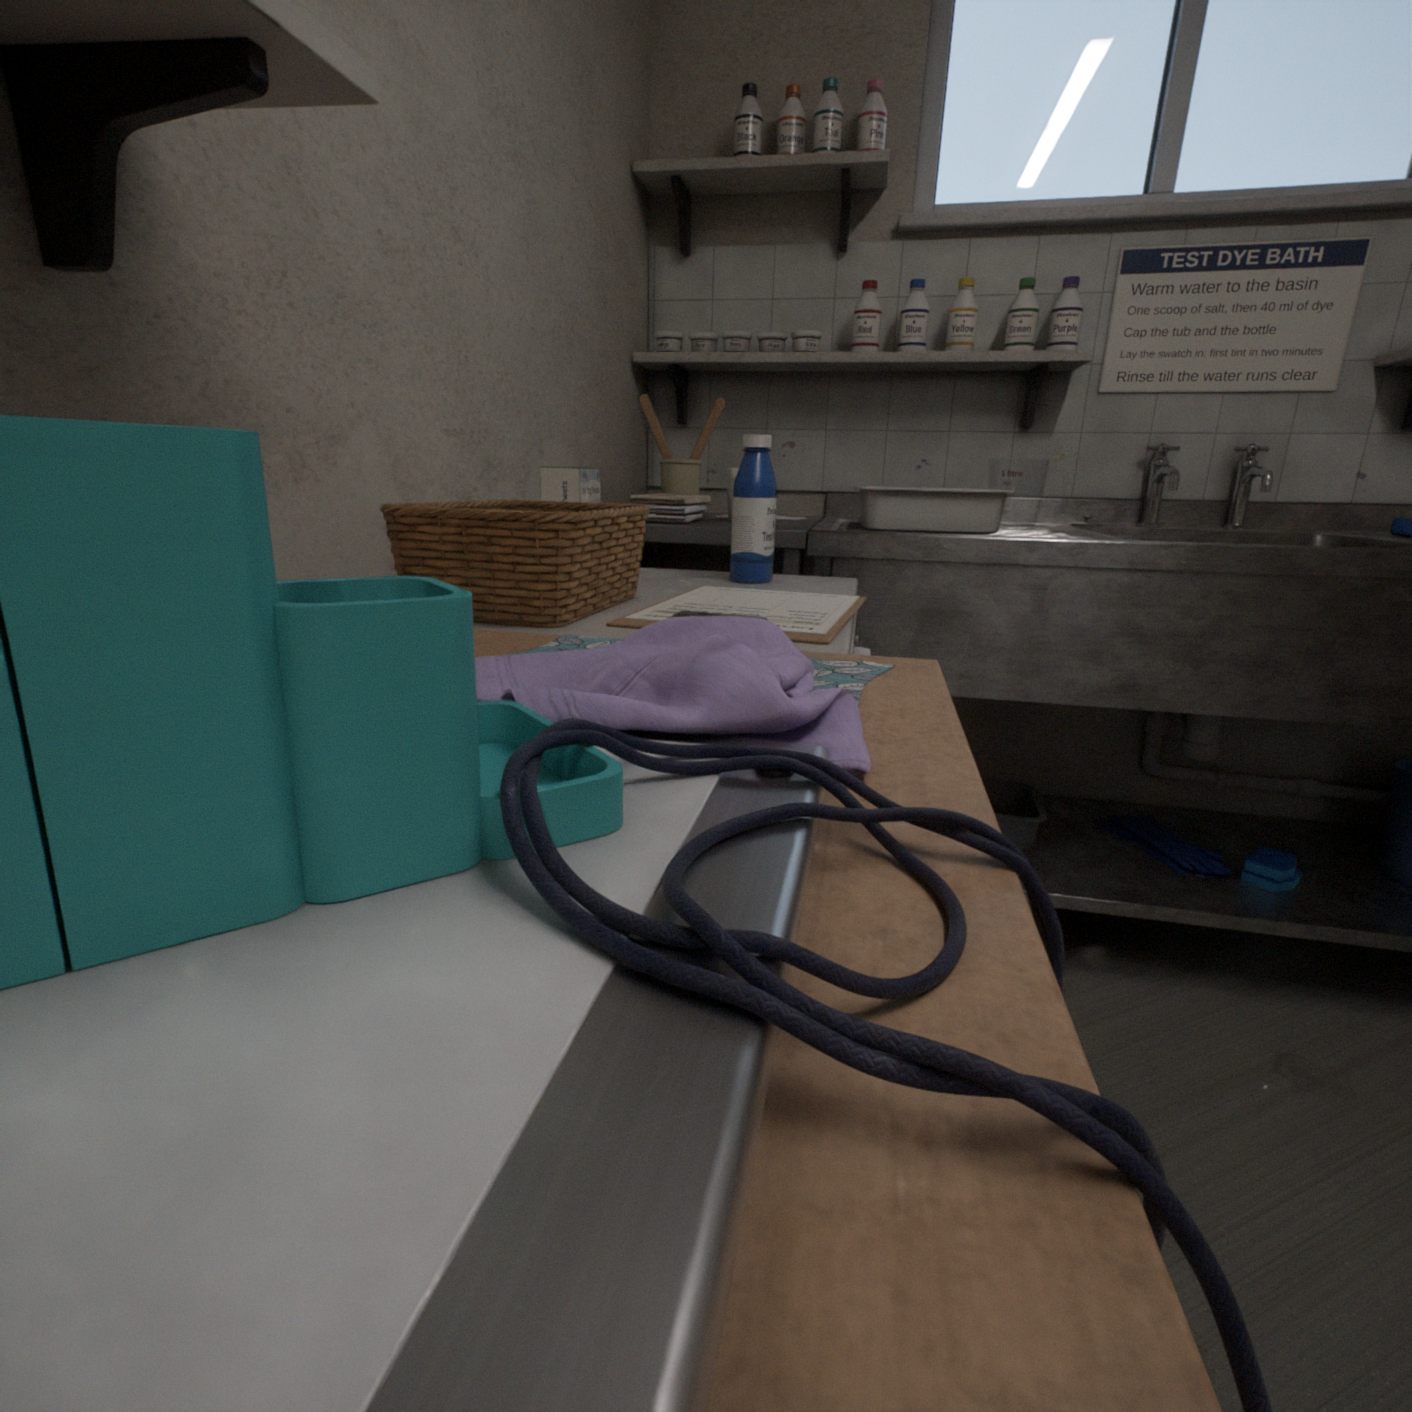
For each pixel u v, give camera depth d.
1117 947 1.851
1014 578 1.509
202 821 0.198
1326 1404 0.962
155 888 0.196
